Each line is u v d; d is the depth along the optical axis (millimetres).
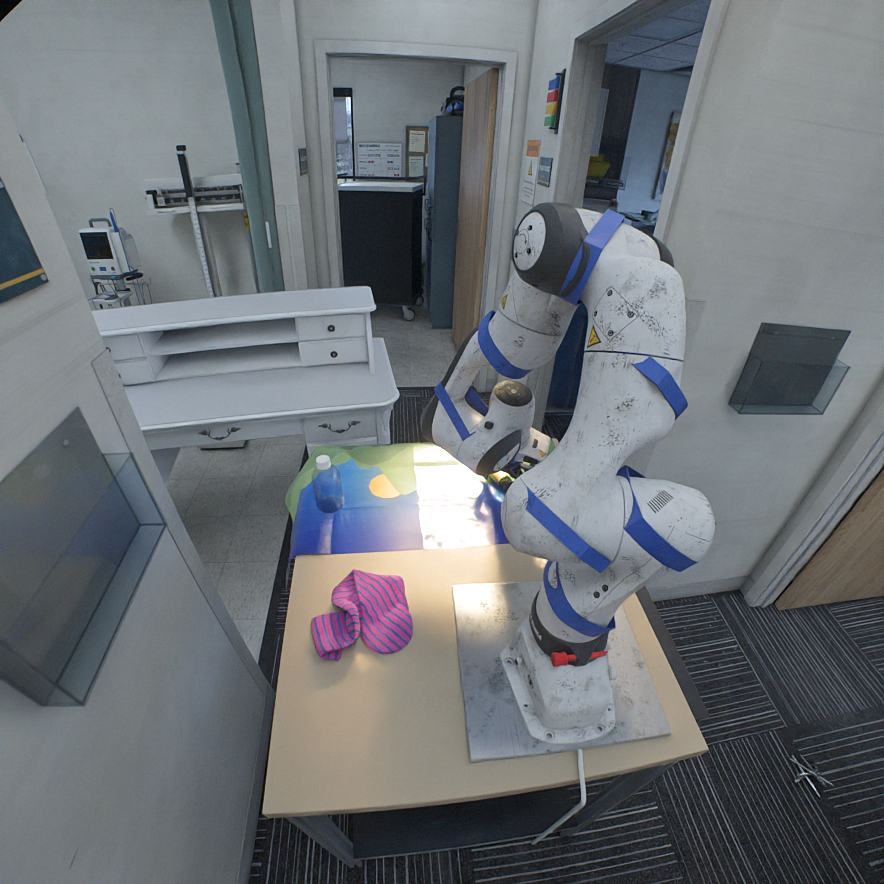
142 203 2195
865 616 1803
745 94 755
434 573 873
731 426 1290
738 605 1858
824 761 1322
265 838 1117
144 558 758
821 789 1254
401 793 558
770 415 1281
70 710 530
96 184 2096
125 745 636
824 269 990
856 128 792
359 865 1049
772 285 1008
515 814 1042
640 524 458
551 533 475
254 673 1291
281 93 1737
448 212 3560
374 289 4175
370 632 749
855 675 1574
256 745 1236
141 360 1569
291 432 1609
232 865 961
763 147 805
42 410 518
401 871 1082
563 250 455
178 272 2467
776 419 1294
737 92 774
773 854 1120
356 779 568
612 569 522
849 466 1361
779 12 666
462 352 733
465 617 781
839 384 1234
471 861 1110
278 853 1091
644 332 426
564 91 1611
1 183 438
